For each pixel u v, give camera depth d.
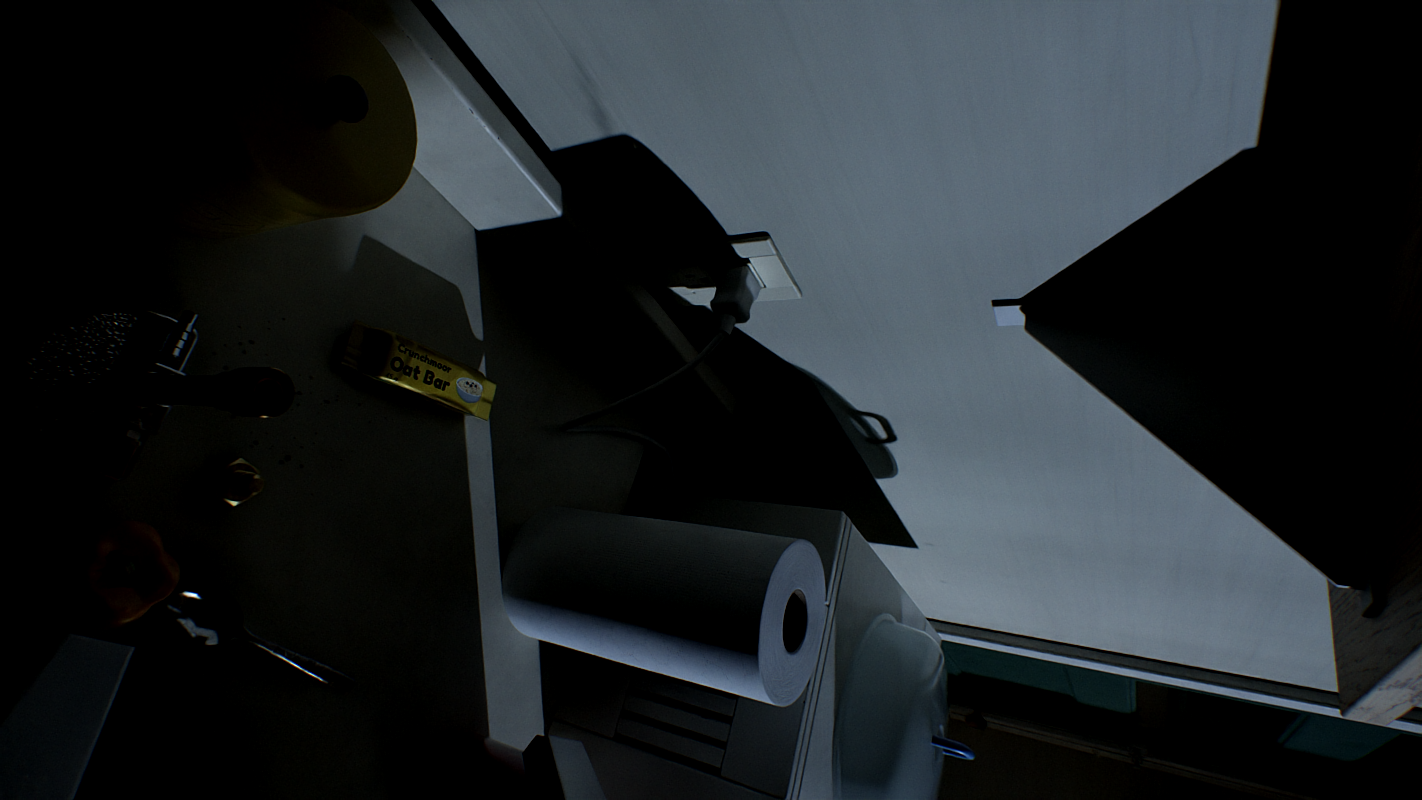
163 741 0.375
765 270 0.533
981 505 0.806
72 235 0.341
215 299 0.394
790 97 0.397
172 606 0.374
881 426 0.709
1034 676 1.555
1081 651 1.186
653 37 0.389
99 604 0.304
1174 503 0.672
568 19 0.395
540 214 0.501
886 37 0.350
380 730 0.482
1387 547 0.318
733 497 1.039
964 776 2.299
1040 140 0.375
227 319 0.399
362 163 0.331
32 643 0.331
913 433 0.702
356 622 0.467
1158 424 0.416
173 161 0.319
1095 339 0.460
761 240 0.505
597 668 0.690
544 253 0.544
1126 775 2.111
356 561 0.466
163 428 0.374
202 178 0.318
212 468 0.388
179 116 0.303
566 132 0.474
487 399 0.545
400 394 0.492
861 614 0.697
